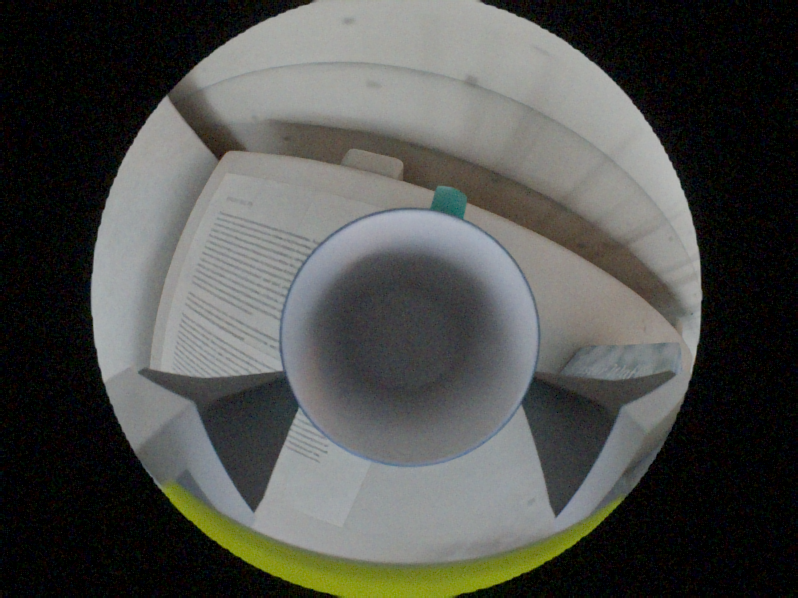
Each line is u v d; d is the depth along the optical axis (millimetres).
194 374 174
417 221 85
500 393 83
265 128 278
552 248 189
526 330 80
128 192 129
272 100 211
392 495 162
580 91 95
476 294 114
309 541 151
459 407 100
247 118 245
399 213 81
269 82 181
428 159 271
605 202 192
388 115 213
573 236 284
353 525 156
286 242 190
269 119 246
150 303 233
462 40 102
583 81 83
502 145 201
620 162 130
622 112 80
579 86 91
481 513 158
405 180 323
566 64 77
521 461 165
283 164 201
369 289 157
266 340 179
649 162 99
